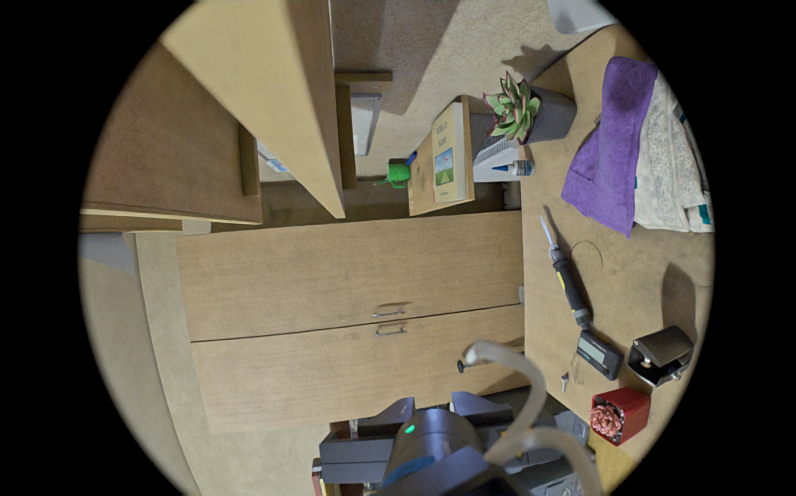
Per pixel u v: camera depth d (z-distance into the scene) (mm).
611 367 399
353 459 163
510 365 78
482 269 1444
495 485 92
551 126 450
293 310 1298
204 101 343
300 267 1289
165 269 1511
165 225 502
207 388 1249
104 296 1167
